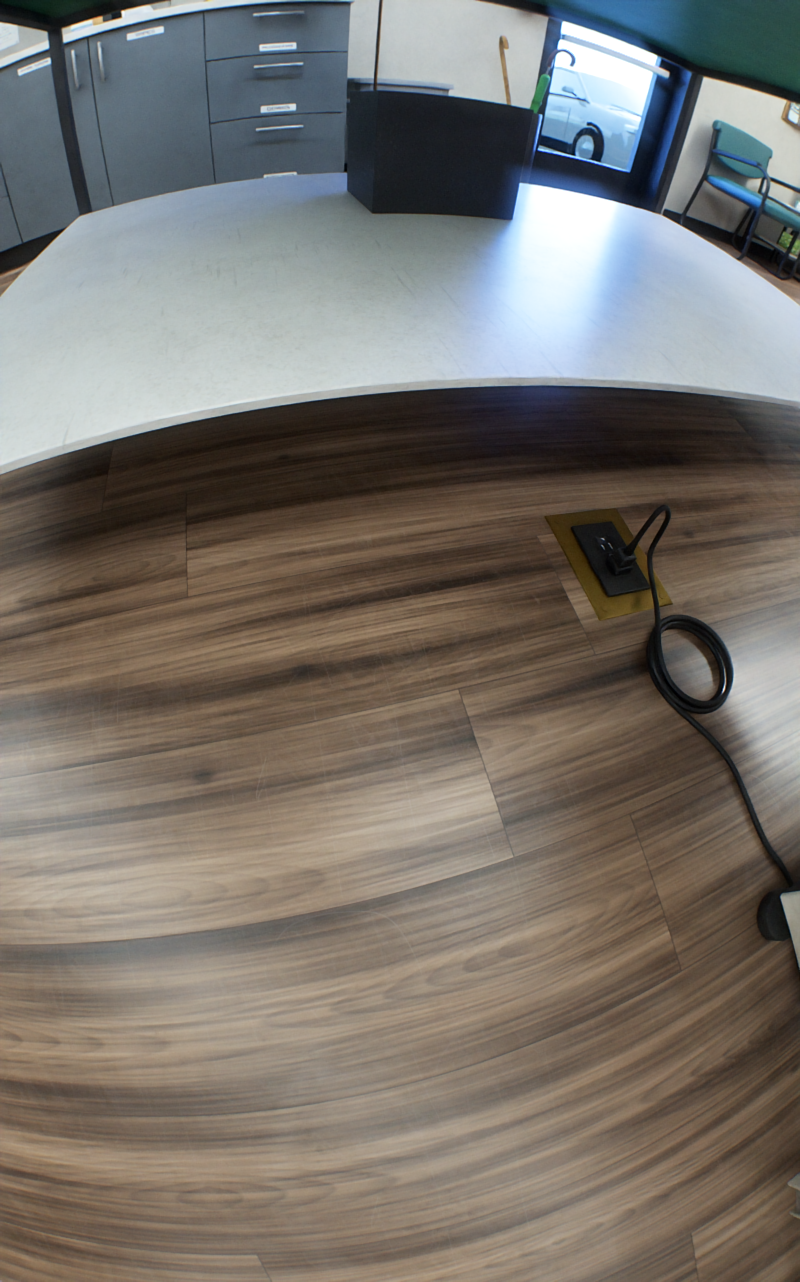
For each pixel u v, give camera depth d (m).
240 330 0.434
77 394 0.376
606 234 0.805
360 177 0.705
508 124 0.563
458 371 0.409
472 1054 0.334
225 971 0.357
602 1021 0.348
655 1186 0.244
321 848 0.420
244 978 0.356
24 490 0.614
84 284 0.532
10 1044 0.280
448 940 0.386
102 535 0.576
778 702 0.523
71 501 0.604
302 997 0.353
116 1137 0.254
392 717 0.487
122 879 0.386
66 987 0.325
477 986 0.366
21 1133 0.227
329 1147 0.280
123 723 0.460
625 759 0.479
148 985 0.341
